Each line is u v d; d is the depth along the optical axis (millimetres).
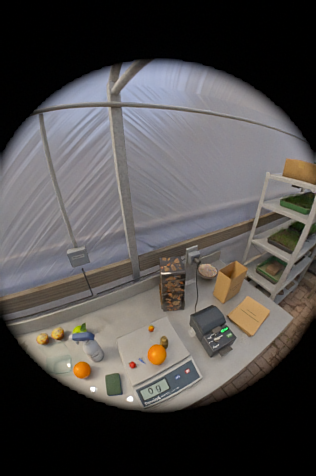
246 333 772
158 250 1048
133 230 883
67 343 751
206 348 698
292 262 1106
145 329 740
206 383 589
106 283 946
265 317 823
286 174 1053
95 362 677
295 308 1749
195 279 1143
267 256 1770
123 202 782
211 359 681
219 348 656
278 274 1458
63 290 827
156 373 569
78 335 586
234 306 933
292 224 1559
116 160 679
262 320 809
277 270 1441
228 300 975
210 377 610
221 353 663
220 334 711
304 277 1869
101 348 740
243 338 755
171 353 638
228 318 866
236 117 827
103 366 663
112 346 751
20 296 718
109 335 802
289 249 1175
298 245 1039
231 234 1339
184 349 651
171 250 1080
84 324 790
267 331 769
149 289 1081
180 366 607
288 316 825
